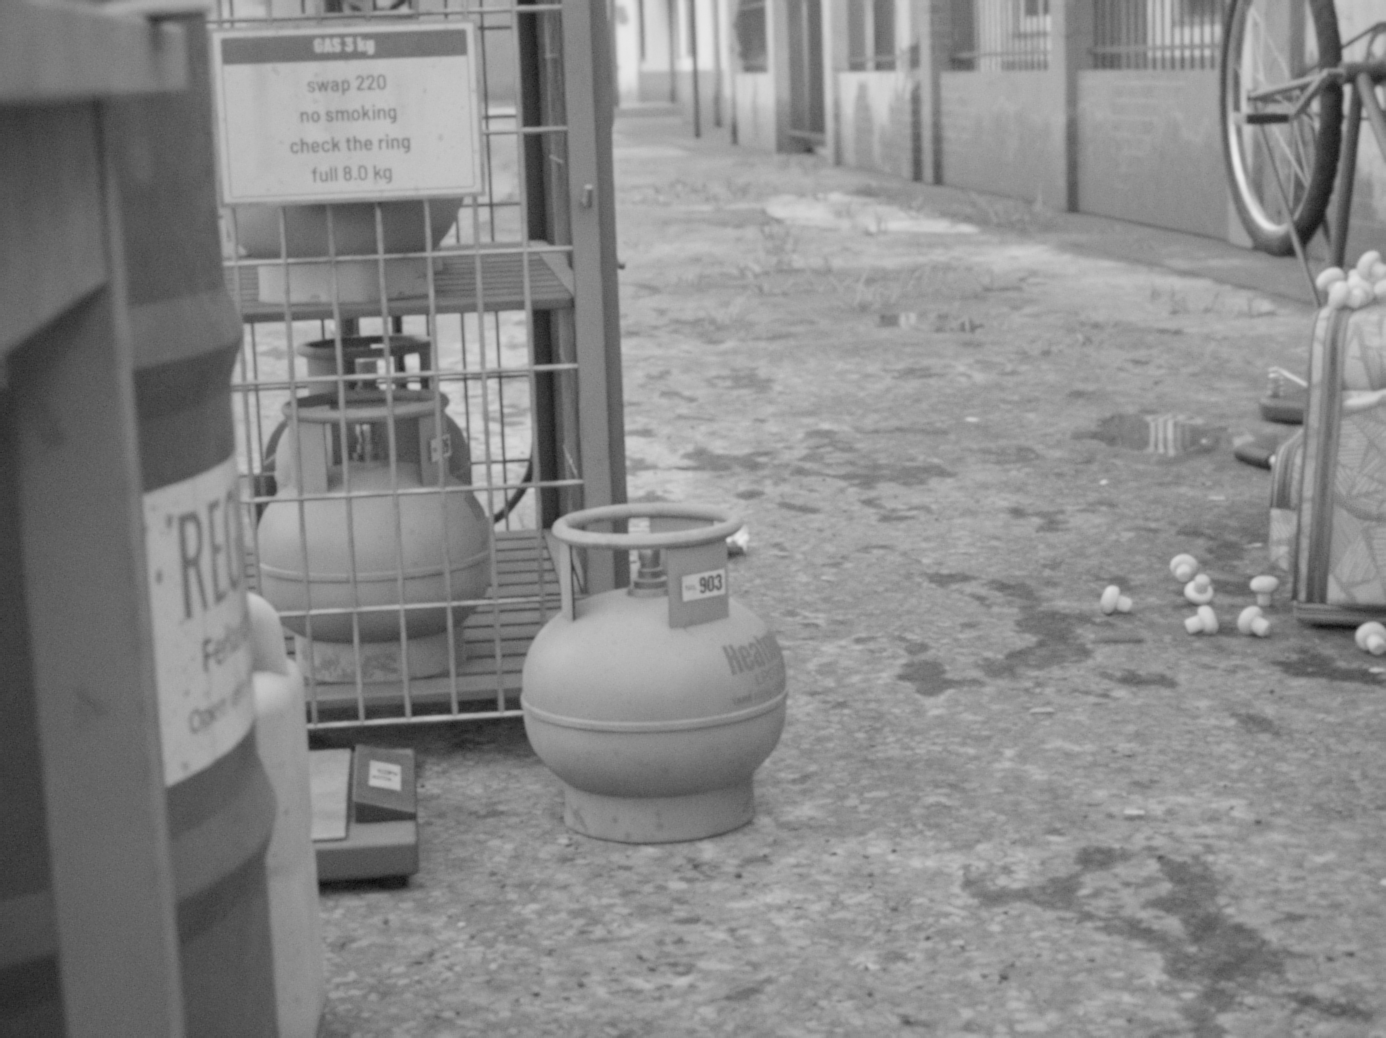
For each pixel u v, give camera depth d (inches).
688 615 93.74
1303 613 124.98
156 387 51.94
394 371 140.29
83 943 44.27
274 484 146.79
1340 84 185.22
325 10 144.82
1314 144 195.80
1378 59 181.09
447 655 108.98
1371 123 177.53
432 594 106.23
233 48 98.58
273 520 107.27
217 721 55.22
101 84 31.86
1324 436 122.99
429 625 107.11
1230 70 207.55
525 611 120.40
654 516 99.47
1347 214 185.17
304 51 98.92
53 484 42.80
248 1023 57.00
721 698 92.99
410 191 100.36
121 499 42.98
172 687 53.23
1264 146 195.44
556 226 134.79
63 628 43.25
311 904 75.93
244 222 104.02
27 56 25.59
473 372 102.33
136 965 44.45
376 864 89.66
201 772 54.47
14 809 49.78
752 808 97.56
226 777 55.75
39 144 35.14
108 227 42.21
